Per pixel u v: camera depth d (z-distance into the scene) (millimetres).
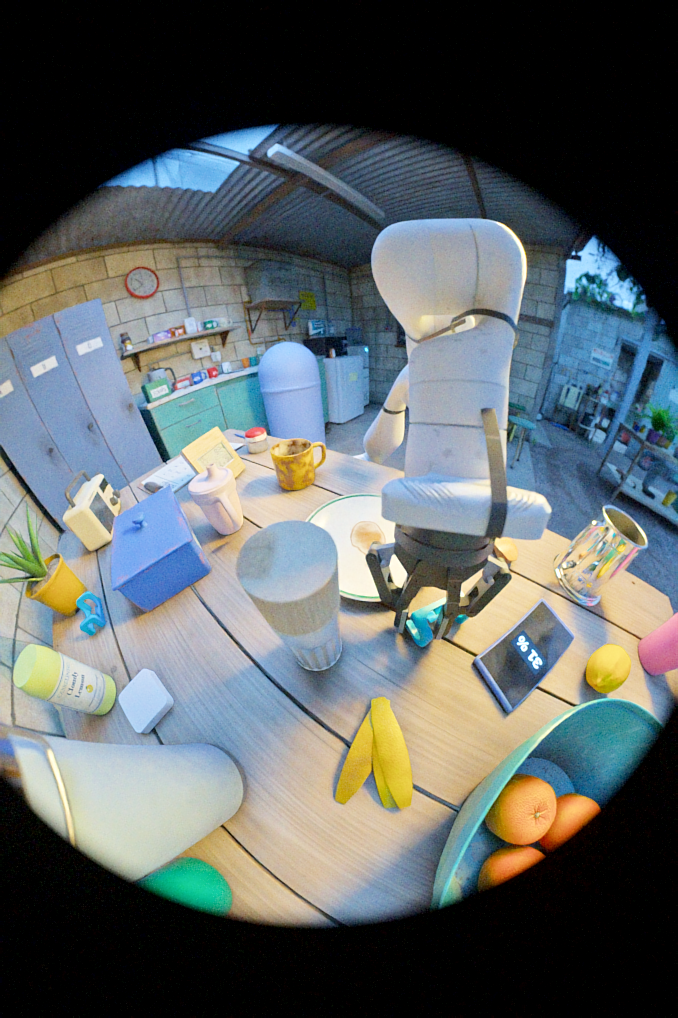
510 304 65
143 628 256
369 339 2825
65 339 595
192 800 67
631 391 1136
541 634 180
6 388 446
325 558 111
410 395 132
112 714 163
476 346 85
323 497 430
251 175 420
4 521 509
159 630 254
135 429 1203
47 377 618
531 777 73
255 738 163
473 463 111
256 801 116
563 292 873
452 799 97
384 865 63
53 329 510
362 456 746
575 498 1361
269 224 912
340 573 290
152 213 473
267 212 833
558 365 2279
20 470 673
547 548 274
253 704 189
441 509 97
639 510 1082
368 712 172
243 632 251
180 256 935
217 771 107
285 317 1998
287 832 94
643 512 1050
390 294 101
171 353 1405
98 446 1046
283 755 151
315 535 123
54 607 230
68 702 118
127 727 155
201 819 62
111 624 262
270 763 145
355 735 160
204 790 81
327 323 2457
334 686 199
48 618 553
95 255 520
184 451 406
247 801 116
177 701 187
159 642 241
